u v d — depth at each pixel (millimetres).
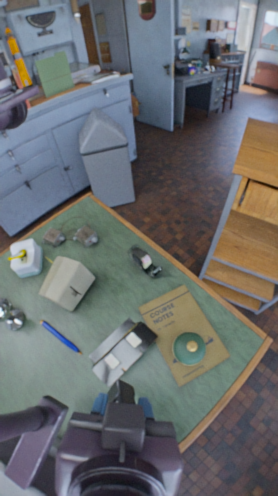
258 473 684
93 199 726
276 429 800
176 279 510
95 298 503
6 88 154
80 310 488
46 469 222
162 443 124
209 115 3118
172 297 478
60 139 1552
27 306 505
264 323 1166
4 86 151
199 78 2319
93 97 1499
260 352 381
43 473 209
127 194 1835
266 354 1054
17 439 265
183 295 477
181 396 355
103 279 532
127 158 1534
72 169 1819
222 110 3160
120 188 1762
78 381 390
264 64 3680
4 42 1388
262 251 953
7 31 1212
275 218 634
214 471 734
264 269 894
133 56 2288
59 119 1440
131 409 142
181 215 1782
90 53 2938
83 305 495
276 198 578
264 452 742
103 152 1448
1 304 425
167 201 1903
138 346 371
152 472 95
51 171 1687
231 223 1079
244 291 1084
